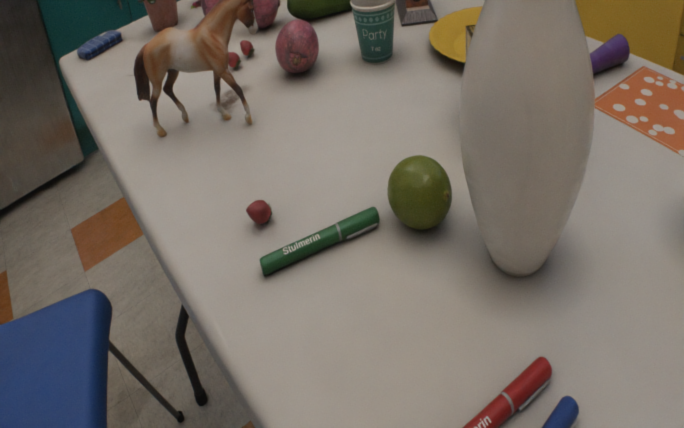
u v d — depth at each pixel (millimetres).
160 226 629
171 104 870
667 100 694
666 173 580
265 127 766
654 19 1073
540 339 445
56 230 2069
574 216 549
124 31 1215
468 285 501
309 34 841
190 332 1586
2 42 1962
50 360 920
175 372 1481
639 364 409
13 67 2024
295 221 603
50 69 2134
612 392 396
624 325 440
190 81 927
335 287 522
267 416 428
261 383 450
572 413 374
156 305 1686
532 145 396
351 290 516
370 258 545
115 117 871
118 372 1500
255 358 470
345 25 1014
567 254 511
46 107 2174
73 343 943
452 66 833
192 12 1224
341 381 443
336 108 779
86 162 2445
